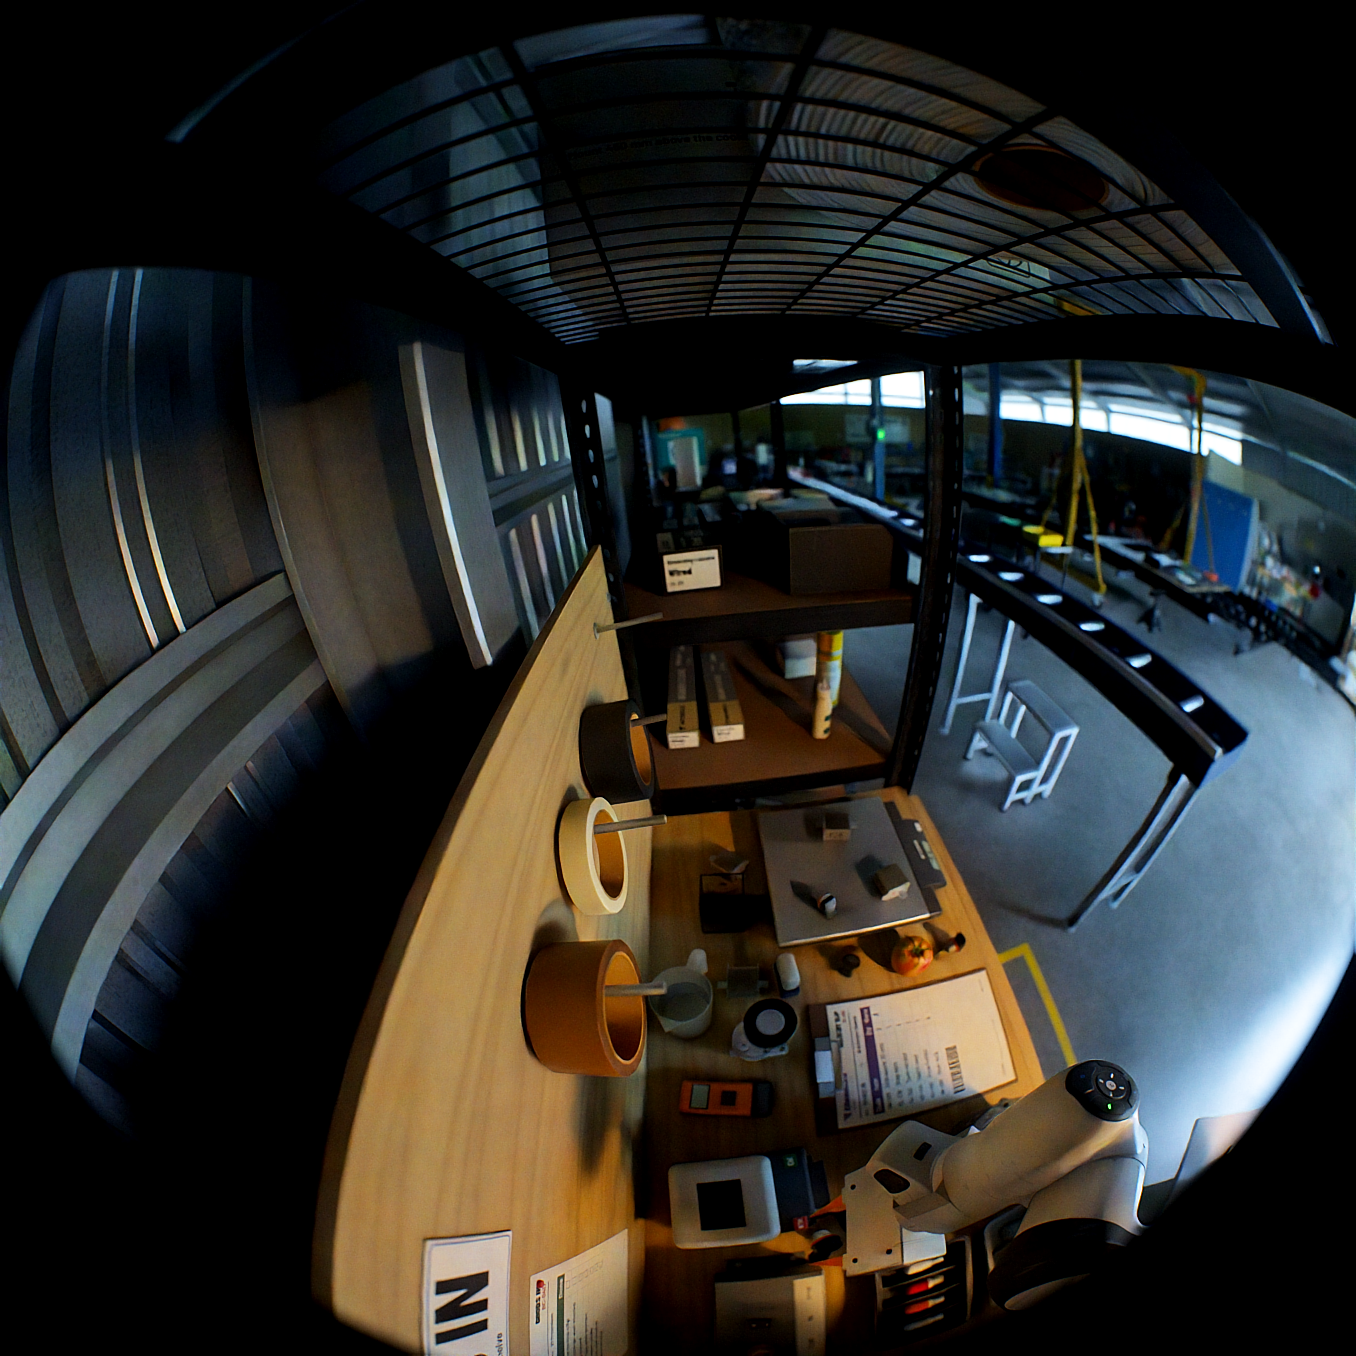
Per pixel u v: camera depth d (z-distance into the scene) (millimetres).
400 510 374
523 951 238
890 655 3202
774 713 1147
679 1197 254
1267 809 884
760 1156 298
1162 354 158
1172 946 789
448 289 209
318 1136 174
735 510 1495
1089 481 8138
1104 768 1780
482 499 360
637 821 344
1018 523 3260
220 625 235
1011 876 1459
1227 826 1034
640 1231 236
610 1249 158
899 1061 430
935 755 2215
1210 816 1159
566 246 261
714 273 307
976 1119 259
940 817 1846
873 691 2830
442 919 166
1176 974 675
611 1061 195
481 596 353
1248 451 2791
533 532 1283
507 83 51
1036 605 1443
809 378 1053
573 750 424
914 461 13169
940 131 69
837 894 686
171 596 217
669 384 1054
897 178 121
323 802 425
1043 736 2140
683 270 300
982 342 421
